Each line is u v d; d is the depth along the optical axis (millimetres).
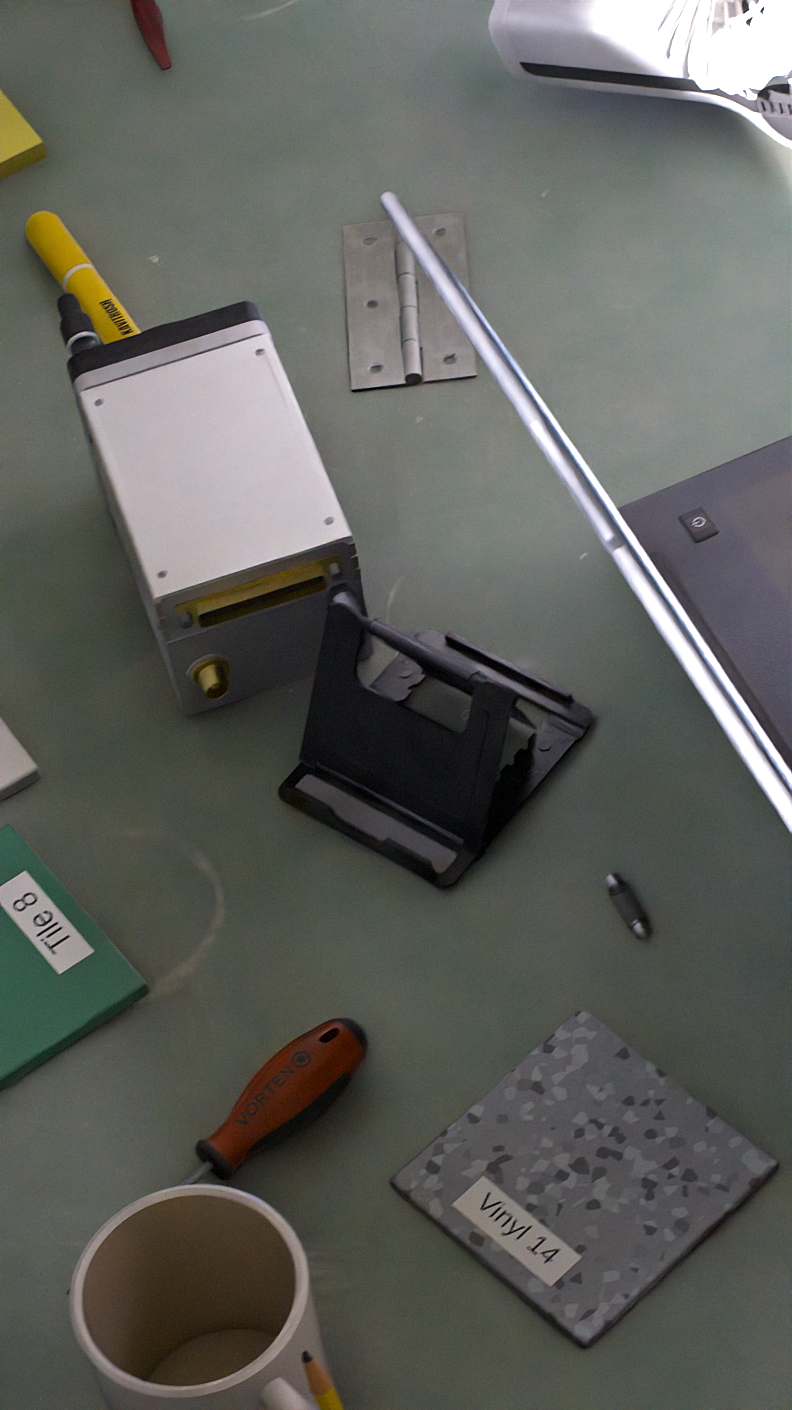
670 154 1698
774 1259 1346
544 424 1294
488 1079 1407
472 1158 1381
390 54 1761
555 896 1455
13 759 1518
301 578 1475
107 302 1660
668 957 1431
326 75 1757
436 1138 1388
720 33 1653
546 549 1563
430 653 1448
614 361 1624
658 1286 1345
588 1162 1374
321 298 1668
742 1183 1361
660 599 1241
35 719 1540
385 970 1443
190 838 1493
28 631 1569
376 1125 1401
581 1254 1351
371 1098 1408
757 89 1654
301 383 1638
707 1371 1322
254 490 1493
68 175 1736
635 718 1503
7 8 1814
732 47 1648
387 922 1457
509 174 1702
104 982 1445
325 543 1472
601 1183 1368
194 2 1800
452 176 1706
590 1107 1388
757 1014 1411
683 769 1485
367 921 1458
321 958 1450
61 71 1781
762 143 1695
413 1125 1399
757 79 1636
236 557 1473
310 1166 1393
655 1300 1342
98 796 1511
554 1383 1326
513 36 1684
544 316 1645
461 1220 1365
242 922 1465
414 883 1467
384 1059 1418
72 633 1566
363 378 1632
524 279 1660
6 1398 1348
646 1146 1375
